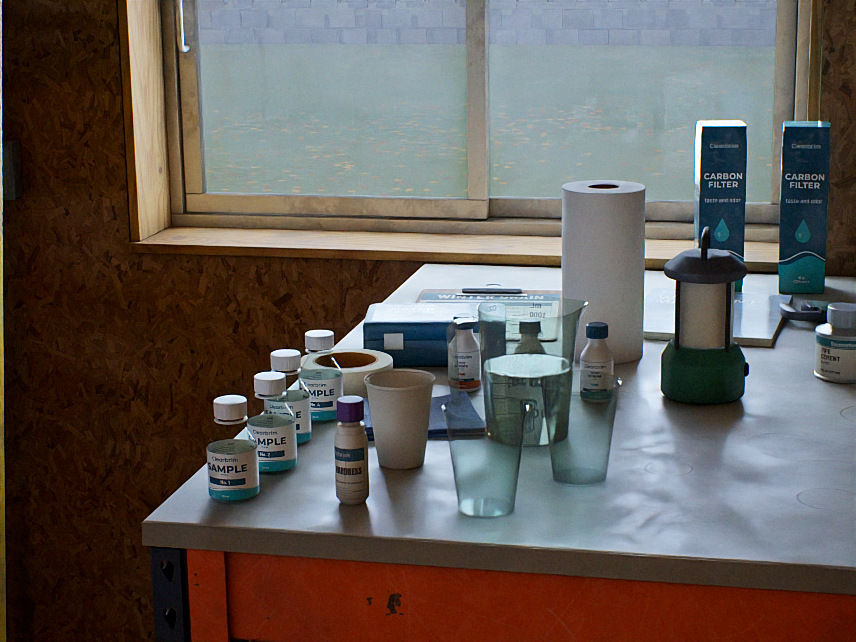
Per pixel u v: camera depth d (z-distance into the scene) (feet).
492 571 5.373
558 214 10.060
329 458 6.183
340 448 5.640
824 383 7.046
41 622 10.717
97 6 9.674
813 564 5.121
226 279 9.893
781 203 8.585
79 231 10.026
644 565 5.224
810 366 7.308
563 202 7.370
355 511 5.634
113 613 10.586
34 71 9.851
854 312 7.011
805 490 5.766
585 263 7.308
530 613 5.378
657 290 8.615
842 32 8.815
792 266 8.646
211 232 10.212
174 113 10.280
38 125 9.925
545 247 9.609
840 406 6.721
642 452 6.196
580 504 5.668
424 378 6.128
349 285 9.736
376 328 7.344
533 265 9.470
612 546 5.291
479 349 6.993
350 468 5.646
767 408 6.710
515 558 5.312
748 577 5.160
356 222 10.190
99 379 10.225
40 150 9.959
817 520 5.484
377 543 5.403
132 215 9.928
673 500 5.691
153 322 10.059
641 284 7.404
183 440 10.198
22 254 10.143
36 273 10.152
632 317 7.384
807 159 8.504
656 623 5.293
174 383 10.122
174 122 10.294
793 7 9.489
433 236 9.980
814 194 8.537
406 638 5.494
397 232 10.120
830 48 8.847
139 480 10.326
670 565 5.205
